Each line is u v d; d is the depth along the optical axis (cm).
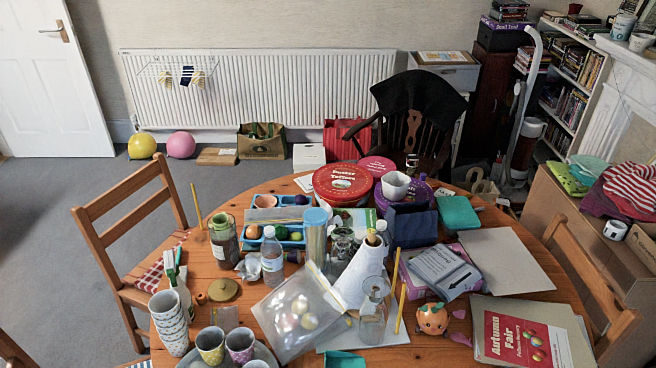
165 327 97.7
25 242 249.7
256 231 136.4
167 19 293.9
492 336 108.9
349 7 290.5
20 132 316.1
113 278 159.9
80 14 291.4
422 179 159.1
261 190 165.0
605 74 219.3
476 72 278.5
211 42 303.4
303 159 304.6
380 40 303.8
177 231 191.1
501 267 124.3
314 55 300.9
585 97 234.2
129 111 334.2
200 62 302.9
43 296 216.4
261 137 337.2
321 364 104.2
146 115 326.9
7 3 263.0
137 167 317.9
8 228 260.1
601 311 146.5
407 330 112.3
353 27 298.3
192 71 297.8
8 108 305.4
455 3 289.6
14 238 252.6
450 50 308.5
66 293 218.0
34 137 318.1
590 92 229.6
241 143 317.0
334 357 105.5
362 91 317.0
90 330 199.6
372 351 107.2
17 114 307.4
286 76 309.5
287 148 335.5
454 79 280.8
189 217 269.0
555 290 123.6
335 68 306.4
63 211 274.0
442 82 221.4
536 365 102.2
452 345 108.6
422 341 109.6
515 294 122.4
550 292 123.0
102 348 191.7
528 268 124.0
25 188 295.3
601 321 146.6
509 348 106.0
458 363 104.5
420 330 112.3
